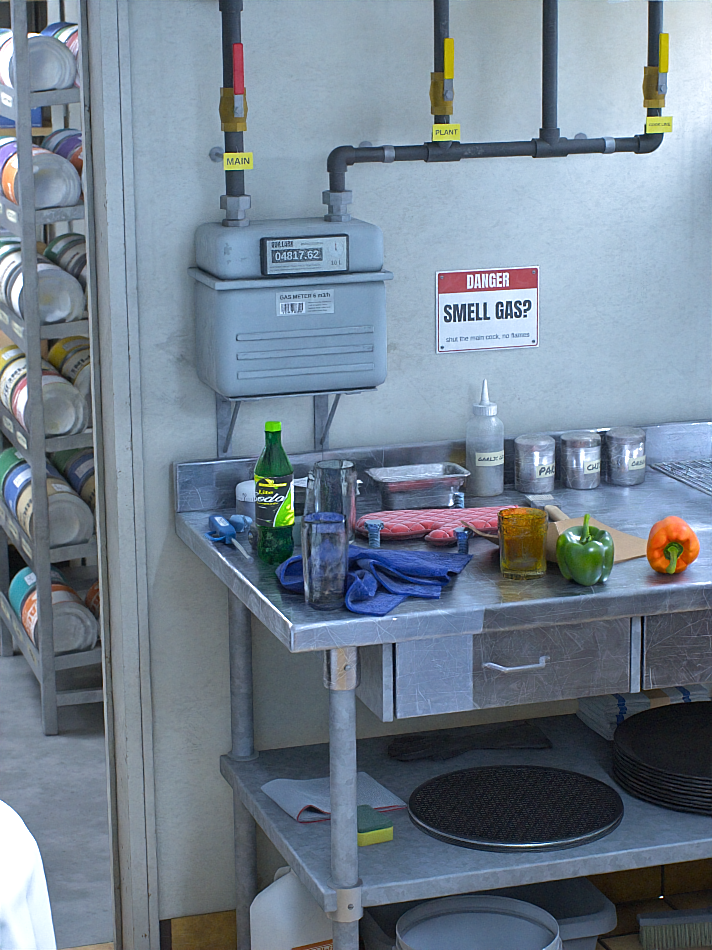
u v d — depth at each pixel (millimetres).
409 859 3610
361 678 3542
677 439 4263
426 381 4130
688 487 4135
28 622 5561
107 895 4552
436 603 3420
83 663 5519
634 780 3837
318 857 3623
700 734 3992
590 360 4220
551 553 3585
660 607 3497
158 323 3956
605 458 4225
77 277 5453
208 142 3915
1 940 2720
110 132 3846
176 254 3940
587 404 4237
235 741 4066
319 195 3995
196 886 4203
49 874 4659
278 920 3934
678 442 4265
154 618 4068
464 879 3556
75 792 5116
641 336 4242
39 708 5691
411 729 4268
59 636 5509
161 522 4034
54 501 5434
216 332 3782
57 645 5512
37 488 5353
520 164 4097
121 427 3961
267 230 3772
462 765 4025
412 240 4065
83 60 3915
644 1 4104
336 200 3857
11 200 5349
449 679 3464
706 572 3570
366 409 4106
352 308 3825
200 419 4016
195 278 3868
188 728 4132
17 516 5592
